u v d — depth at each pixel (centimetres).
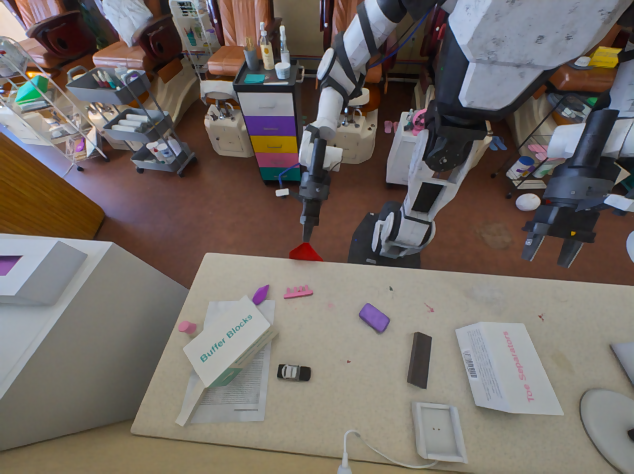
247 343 50.3
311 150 59.4
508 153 221.3
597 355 60.2
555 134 44.2
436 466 48.0
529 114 216.8
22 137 219.1
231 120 189.3
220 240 161.8
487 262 153.3
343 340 61.8
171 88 234.0
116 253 54.8
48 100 162.5
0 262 45.4
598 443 49.2
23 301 42.5
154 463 38.6
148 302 65.8
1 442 37.1
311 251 70.5
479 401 52.5
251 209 178.5
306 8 255.4
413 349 59.4
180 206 179.7
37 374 41.2
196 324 60.7
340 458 48.8
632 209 34.2
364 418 52.5
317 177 59.3
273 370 57.7
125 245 158.9
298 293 68.1
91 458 38.2
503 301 68.2
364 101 171.9
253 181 196.5
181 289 80.4
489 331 52.1
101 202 181.6
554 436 50.9
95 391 52.1
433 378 57.0
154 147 195.6
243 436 50.5
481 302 68.0
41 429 42.4
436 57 208.5
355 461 48.5
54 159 211.4
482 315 65.9
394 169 172.1
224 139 202.0
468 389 55.8
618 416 50.9
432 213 80.4
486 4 37.4
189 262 151.8
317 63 300.1
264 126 143.7
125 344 59.1
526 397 45.1
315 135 60.6
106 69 155.5
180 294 80.0
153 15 212.1
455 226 170.4
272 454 47.8
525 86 46.0
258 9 201.7
